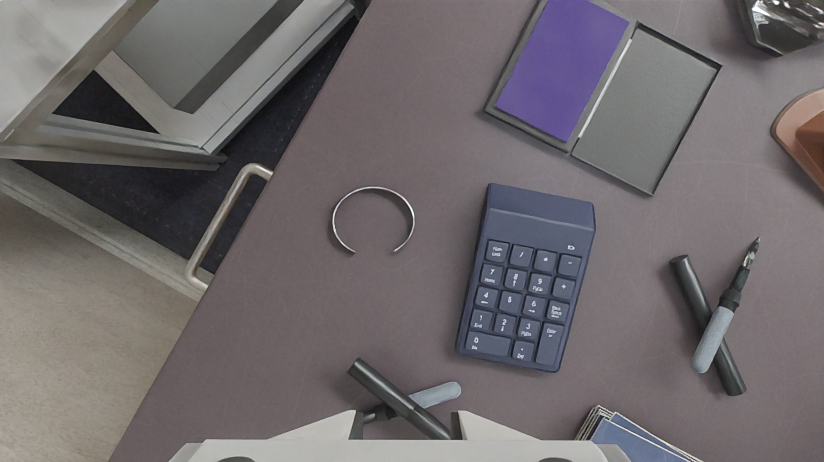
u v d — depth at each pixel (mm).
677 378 516
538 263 482
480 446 103
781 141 495
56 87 647
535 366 502
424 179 499
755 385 517
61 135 731
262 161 1389
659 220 503
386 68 491
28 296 919
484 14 488
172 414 516
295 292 507
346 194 500
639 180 498
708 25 489
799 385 517
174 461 115
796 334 513
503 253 481
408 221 503
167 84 1126
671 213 503
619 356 514
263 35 1189
